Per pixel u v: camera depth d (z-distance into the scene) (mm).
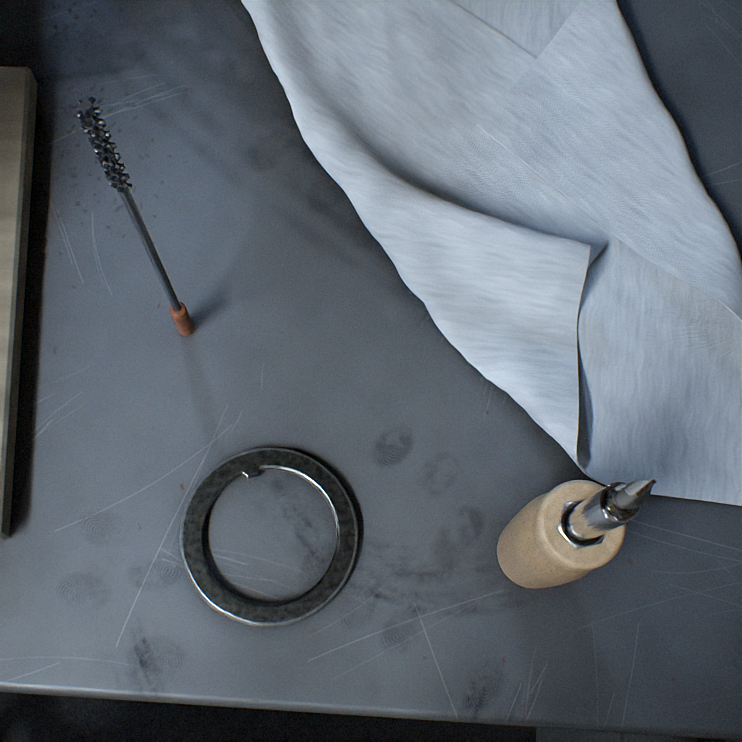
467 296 486
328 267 493
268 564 464
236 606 455
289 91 498
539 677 457
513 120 506
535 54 516
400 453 476
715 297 474
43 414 476
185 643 456
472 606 462
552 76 511
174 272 491
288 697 453
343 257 494
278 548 466
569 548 363
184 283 490
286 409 479
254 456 469
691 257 486
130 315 486
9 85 492
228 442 475
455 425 479
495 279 483
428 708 453
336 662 456
